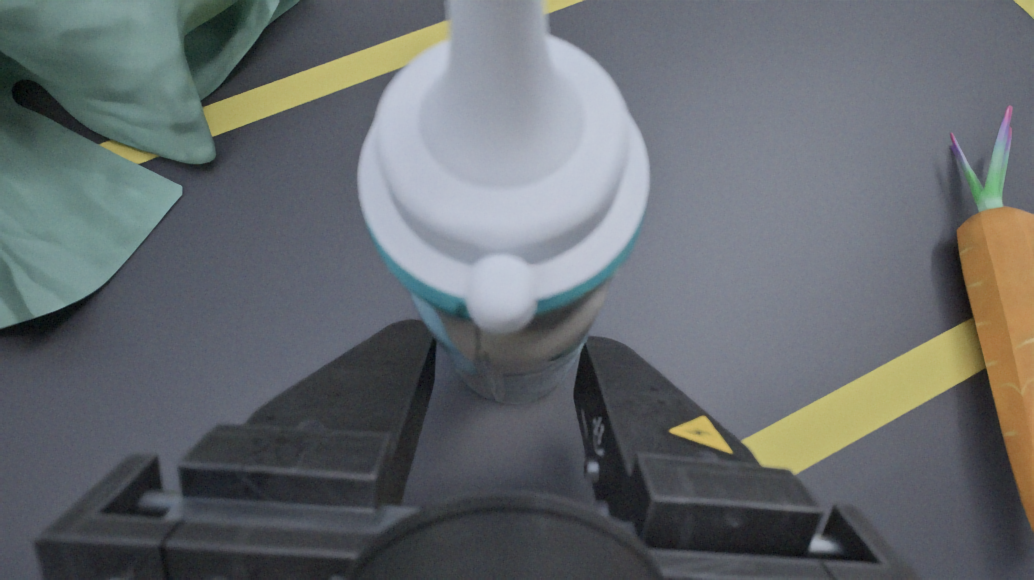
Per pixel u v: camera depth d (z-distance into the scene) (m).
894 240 0.230
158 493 0.092
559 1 0.278
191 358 0.206
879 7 0.280
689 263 0.224
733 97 0.257
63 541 0.075
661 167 0.242
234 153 0.241
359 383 0.126
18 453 0.192
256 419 0.109
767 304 0.218
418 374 0.134
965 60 0.268
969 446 0.199
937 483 0.194
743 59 0.266
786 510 0.093
